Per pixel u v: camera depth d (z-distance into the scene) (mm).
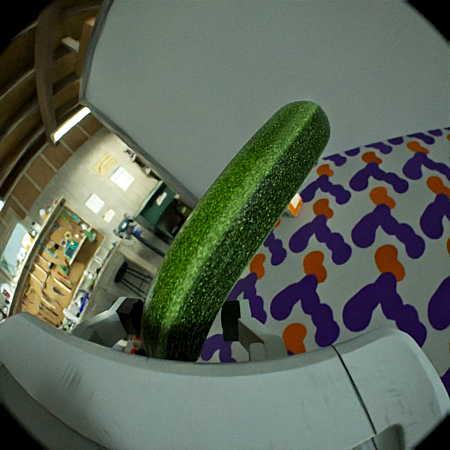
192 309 74
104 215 2336
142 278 2648
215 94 468
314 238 375
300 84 350
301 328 272
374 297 210
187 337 74
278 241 450
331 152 484
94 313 1572
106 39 286
